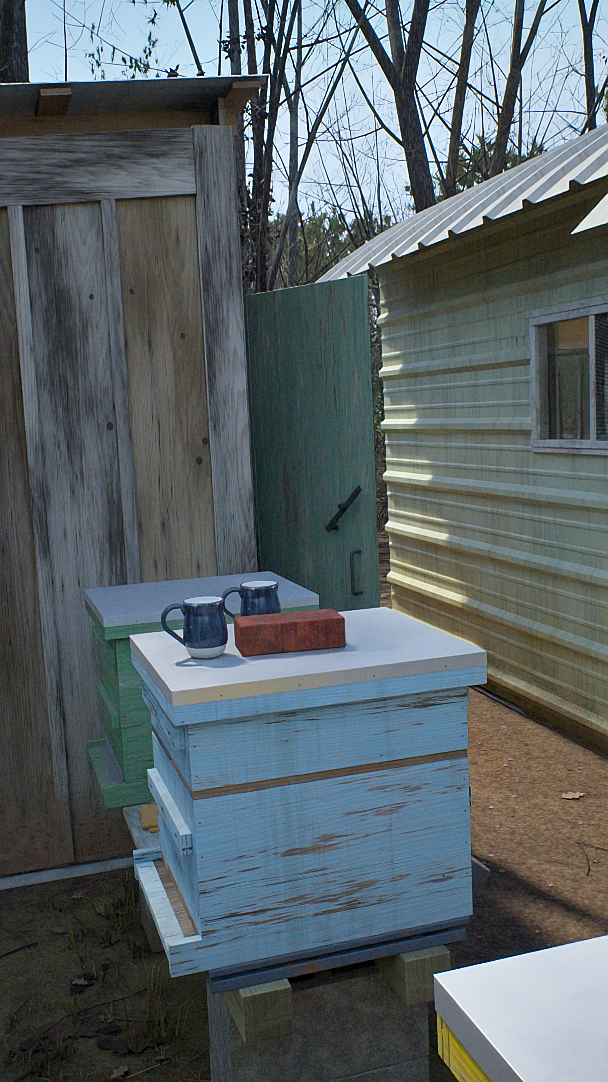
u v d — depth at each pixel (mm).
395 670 1769
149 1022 2448
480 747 4404
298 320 3774
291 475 3905
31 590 3262
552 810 3693
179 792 1837
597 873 3190
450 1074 2271
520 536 4715
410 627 2041
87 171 3160
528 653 4743
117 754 2755
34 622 3276
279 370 3883
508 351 4666
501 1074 620
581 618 4297
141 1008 2583
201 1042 2429
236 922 1761
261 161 22852
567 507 4311
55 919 3066
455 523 5350
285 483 3936
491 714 4866
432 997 1866
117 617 2557
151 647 1975
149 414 3314
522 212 4417
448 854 1871
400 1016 1996
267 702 1706
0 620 3243
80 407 3247
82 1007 2600
